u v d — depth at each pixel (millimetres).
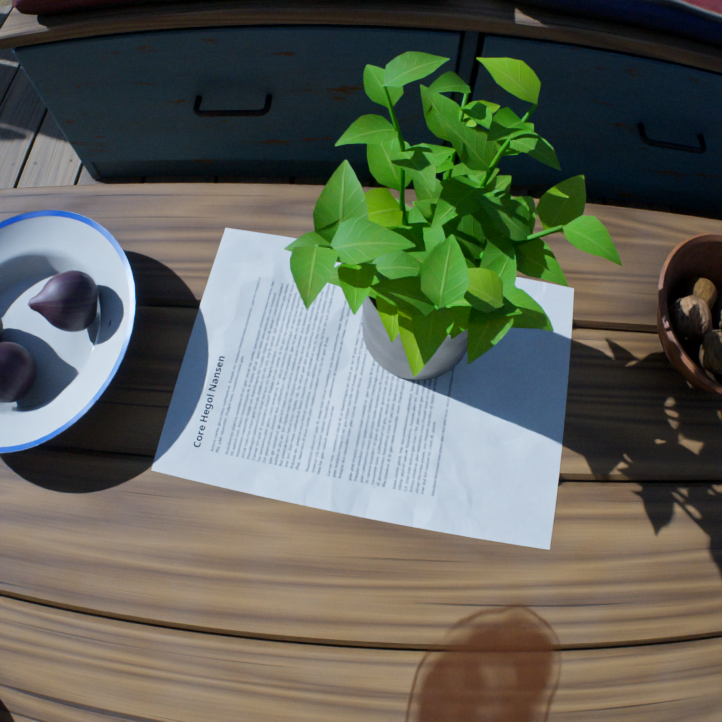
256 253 473
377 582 386
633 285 459
